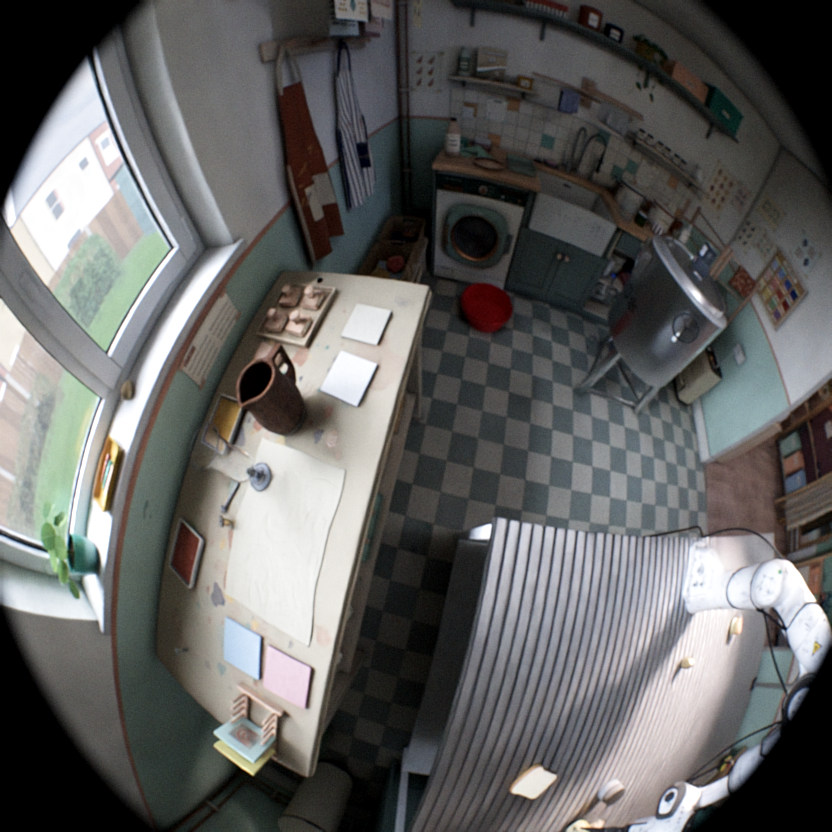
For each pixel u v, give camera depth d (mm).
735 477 1336
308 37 373
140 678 229
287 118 537
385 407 662
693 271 749
